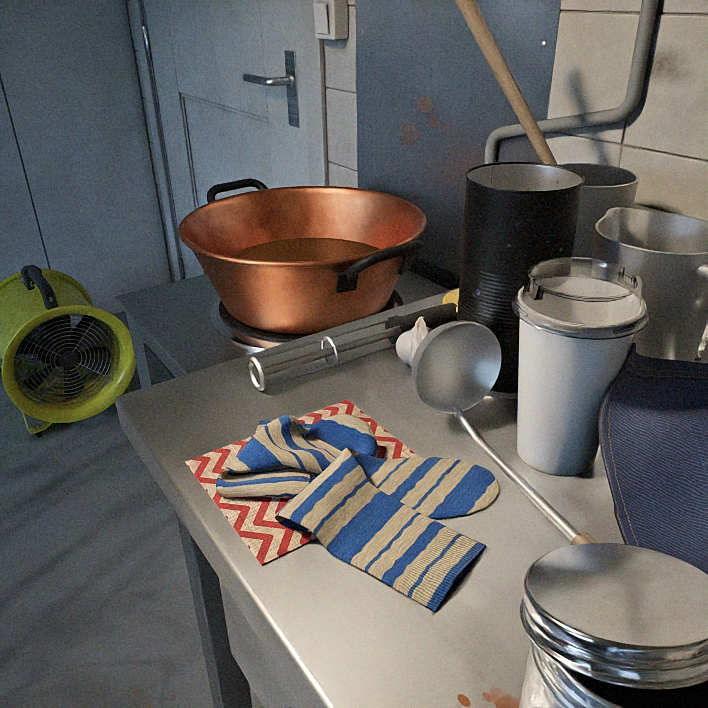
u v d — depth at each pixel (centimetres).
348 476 50.4
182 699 129.1
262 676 52.3
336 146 142.4
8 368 185.7
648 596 28.8
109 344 205.8
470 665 38.8
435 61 110.2
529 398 51.5
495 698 37.0
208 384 66.6
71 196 234.8
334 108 138.8
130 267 257.3
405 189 126.7
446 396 60.4
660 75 79.9
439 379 60.7
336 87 136.1
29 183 225.6
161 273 265.5
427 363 59.8
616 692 36.7
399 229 114.3
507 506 50.5
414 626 41.2
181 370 97.4
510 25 95.7
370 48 123.2
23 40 208.5
